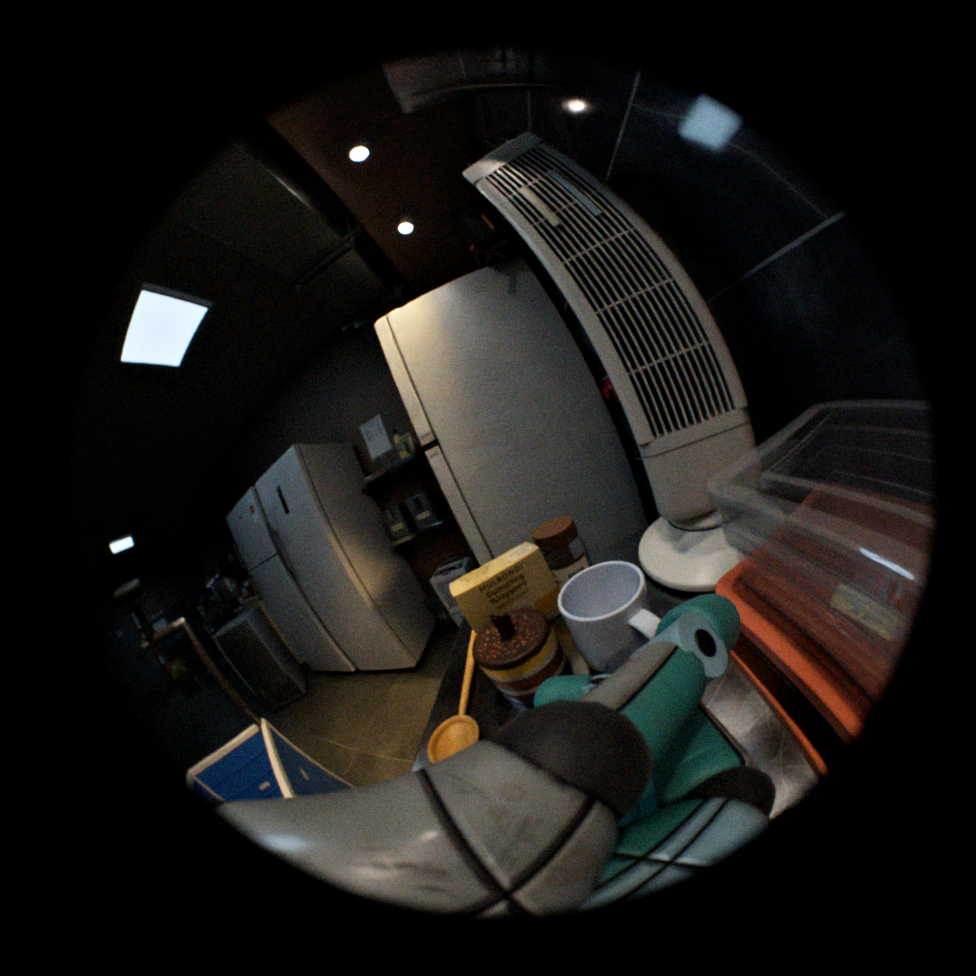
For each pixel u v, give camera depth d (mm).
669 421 229
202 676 1056
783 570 110
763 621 92
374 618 1326
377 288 963
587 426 830
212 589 2611
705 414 213
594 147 142
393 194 509
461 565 1752
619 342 247
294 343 1534
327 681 1408
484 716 193
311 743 690
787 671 50
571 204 177
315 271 626
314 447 1391
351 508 1567
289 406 1879
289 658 1436
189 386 862
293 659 1506
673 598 240
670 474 244
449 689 249
